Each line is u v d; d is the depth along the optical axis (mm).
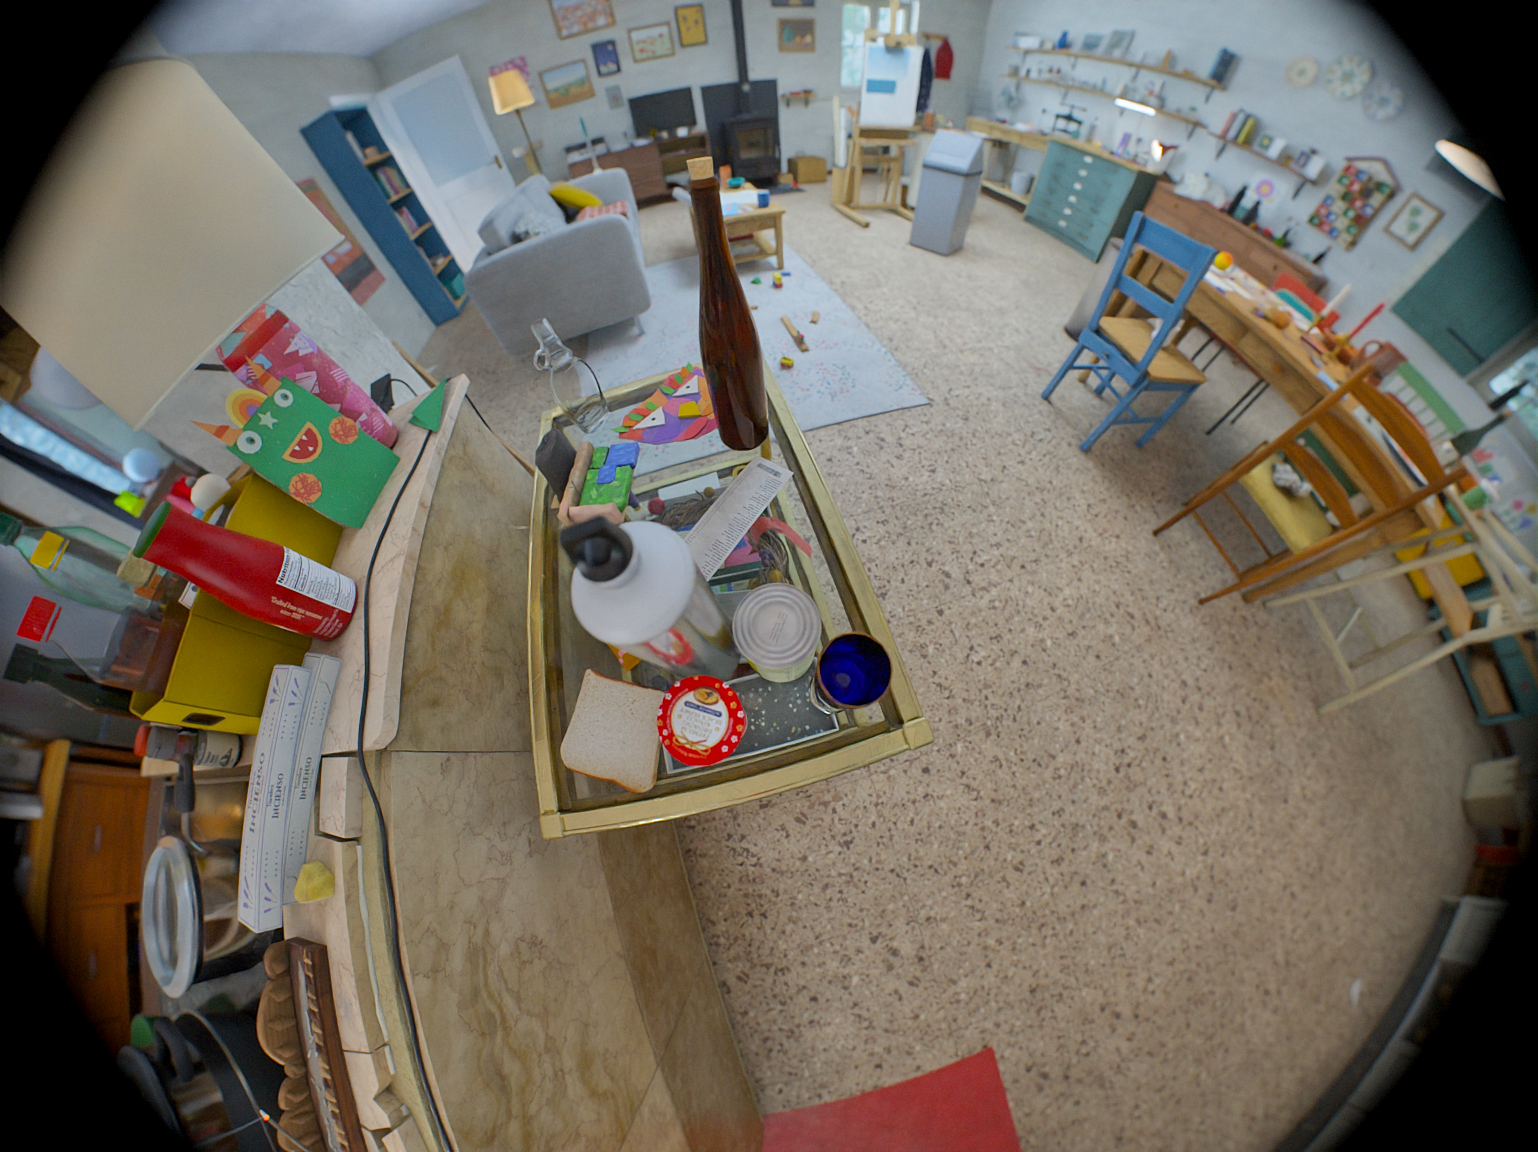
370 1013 130
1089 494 1239
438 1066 129
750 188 2147
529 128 2417
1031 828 784
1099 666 955
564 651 660
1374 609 788
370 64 1221
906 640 1064
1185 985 461
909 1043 558
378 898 187
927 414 1470
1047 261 2282
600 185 2175
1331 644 671
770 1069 552
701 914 768
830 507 469
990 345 1695
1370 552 618
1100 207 2002
